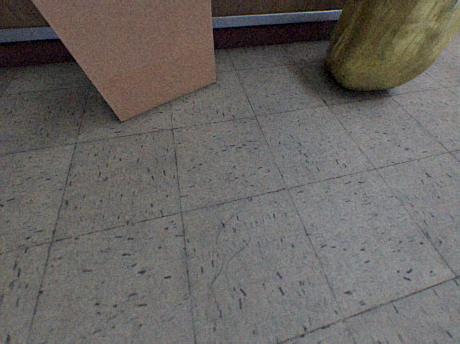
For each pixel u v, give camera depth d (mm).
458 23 490
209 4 488
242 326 326
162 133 553
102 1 366
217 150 528
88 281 352
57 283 348
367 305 350
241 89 680
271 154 528
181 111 606
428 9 437
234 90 675
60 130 544
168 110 606
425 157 545
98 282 352
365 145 561
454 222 443
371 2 515
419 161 537
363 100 675
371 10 510
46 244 382
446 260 397
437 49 531
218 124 582
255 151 532
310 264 383
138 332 316
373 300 354
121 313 329
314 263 384
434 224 439
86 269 362
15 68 692
